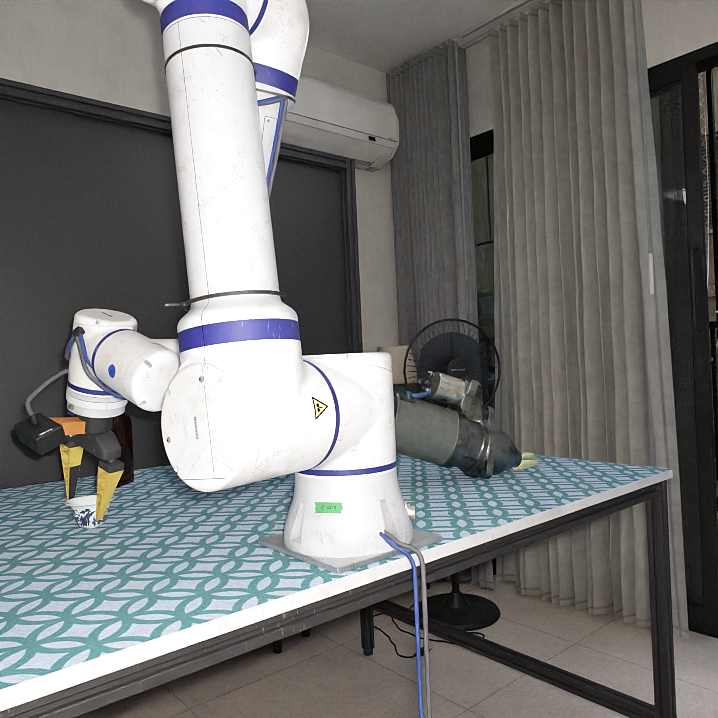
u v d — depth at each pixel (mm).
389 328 3157
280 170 2107
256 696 2001
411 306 3023
